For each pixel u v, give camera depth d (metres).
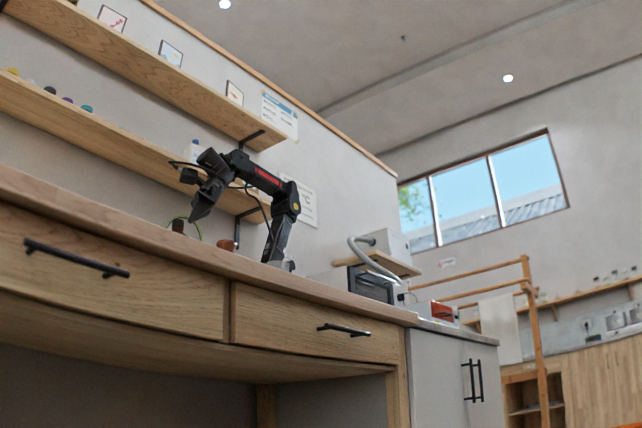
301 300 1.007
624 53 4.218
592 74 4.640
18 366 0.957
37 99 1.073
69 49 1.338
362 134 5.676
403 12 4.103
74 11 1.203
